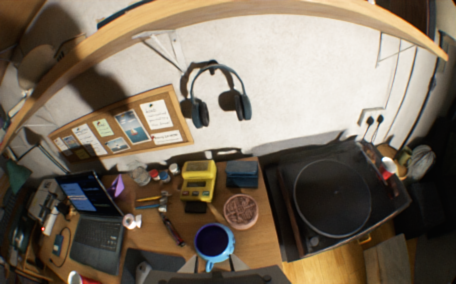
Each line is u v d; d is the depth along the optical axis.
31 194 0.854
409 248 0.392
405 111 0.471
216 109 0.465
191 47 0.335
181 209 0.461
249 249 0.338
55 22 0.176
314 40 0.319
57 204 0.435
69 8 0.171
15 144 0.455
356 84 0.401
